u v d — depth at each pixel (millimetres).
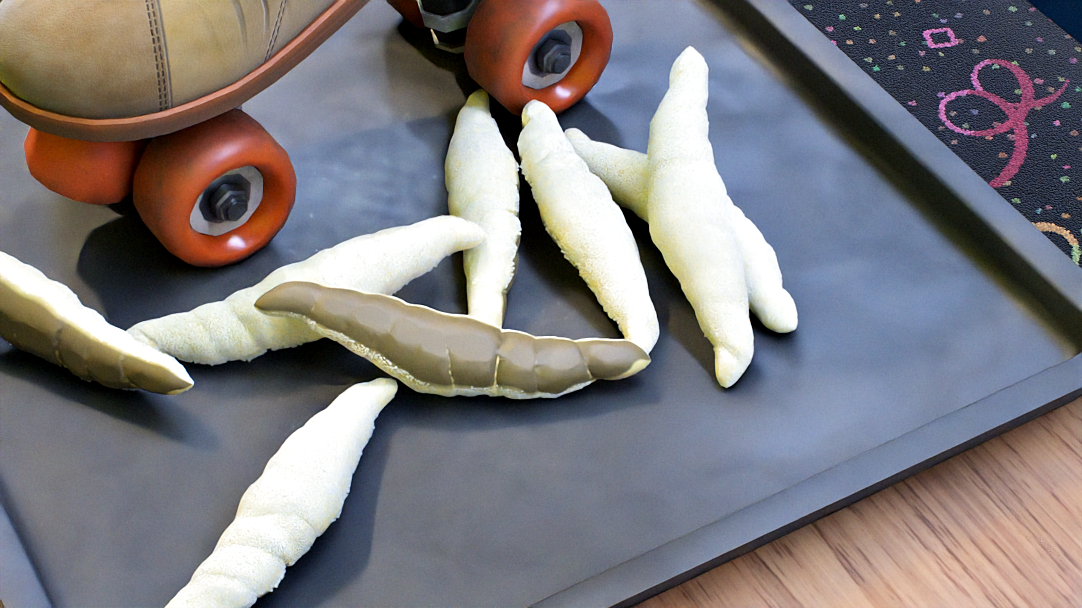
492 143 793
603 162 799
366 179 819
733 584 676
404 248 746
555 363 721
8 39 718
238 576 655
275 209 778
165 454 717
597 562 679
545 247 788
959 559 681
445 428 723
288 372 744
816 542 688
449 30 837
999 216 768
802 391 731
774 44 860
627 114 844
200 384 741
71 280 781
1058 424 723
